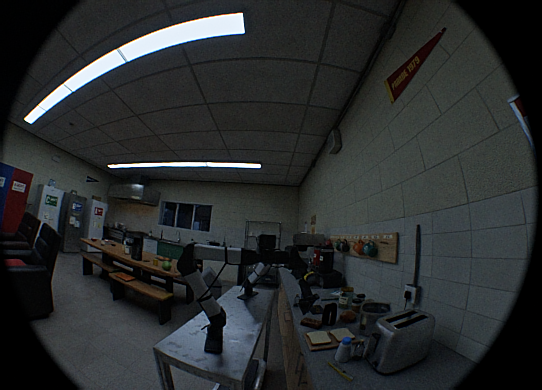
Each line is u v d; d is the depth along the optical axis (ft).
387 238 2.911
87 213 10.445
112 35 1.939
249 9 2.231
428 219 1.883
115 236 12.553
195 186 16.285
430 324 0.928
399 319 1.315
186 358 1.122
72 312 2.600
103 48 2.185
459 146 1.237
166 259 7.894
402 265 2.339
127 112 5.488
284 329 4.403
